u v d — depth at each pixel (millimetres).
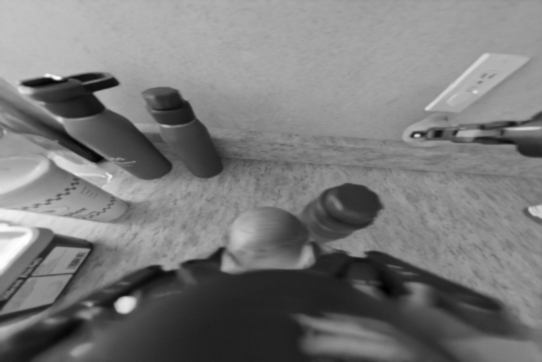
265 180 421
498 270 301
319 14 216
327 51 253
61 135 350
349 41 241
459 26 220
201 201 368
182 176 415
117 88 330
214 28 235
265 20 224
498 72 262
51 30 248
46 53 277
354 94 315
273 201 378
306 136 410
